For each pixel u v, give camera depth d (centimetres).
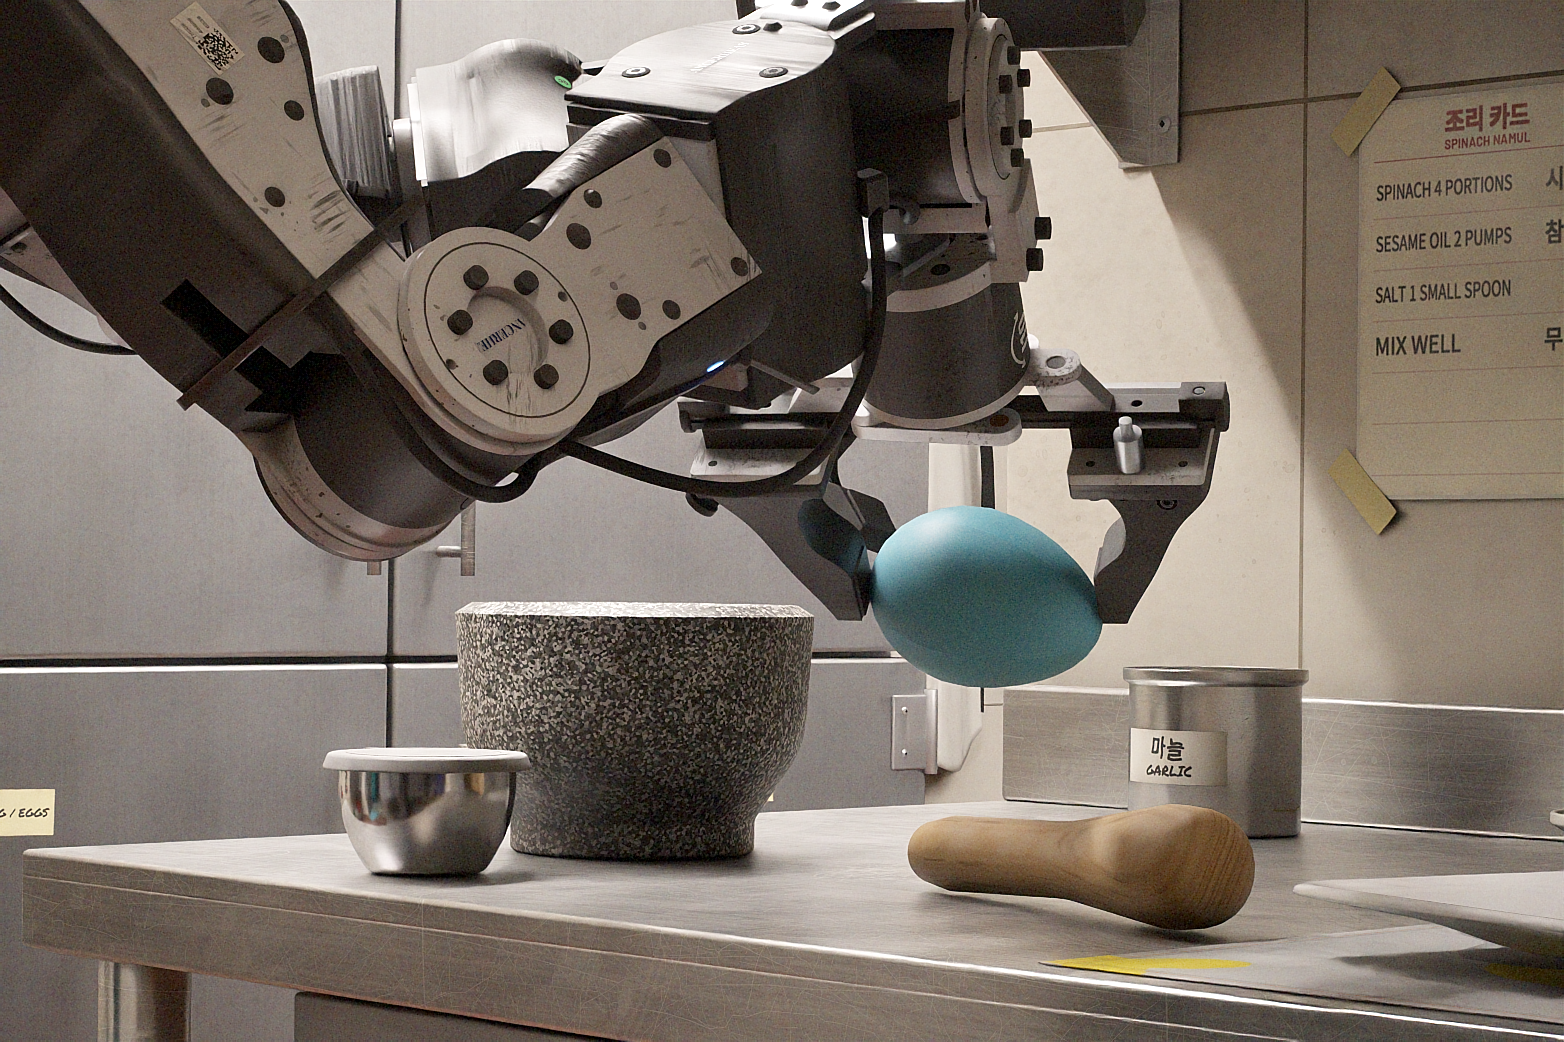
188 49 88.9
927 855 133.2
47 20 87.2
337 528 93.4
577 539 316.5
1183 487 112.7
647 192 95.2
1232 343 181.3
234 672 292.2
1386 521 173.7
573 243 92.9
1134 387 116.1
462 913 128.2
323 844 154.2
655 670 145.5
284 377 92.9
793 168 99.6
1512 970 109.3
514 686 147.0
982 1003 109.7
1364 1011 99.4
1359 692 175.1
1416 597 172.7
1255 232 180.3
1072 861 123.8
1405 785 170.3
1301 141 178.3
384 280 89.6
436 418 89.1
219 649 291.2
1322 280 177.2
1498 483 169.1
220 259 88.3
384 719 302.4
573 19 316.2
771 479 100.2
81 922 146.4
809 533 119.3
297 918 135.5
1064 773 186.1
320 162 90.0
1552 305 167.0
